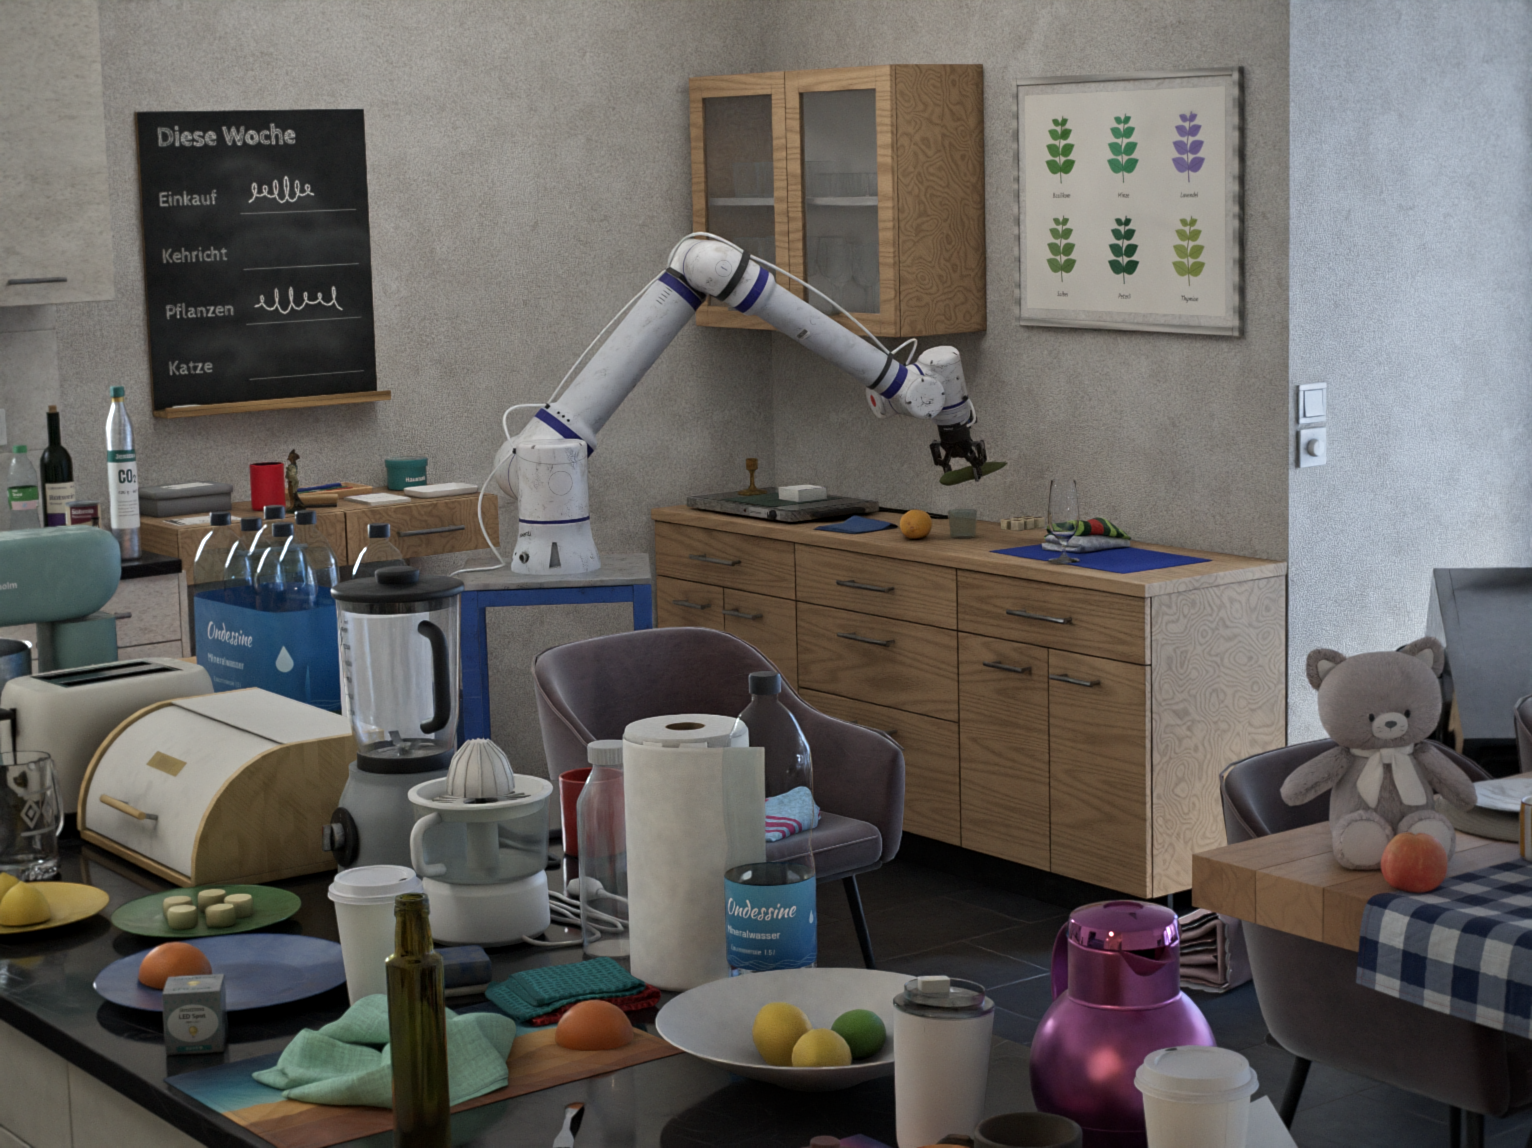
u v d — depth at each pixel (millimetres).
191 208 6522
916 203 6712
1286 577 6179
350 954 2686
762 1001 2614
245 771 3193
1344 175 6146
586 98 7172
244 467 6692
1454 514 6498
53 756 3479
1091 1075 2235
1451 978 3432
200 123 6513
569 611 7307
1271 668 6168
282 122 6641
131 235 6454
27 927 3055
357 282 6808
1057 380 6709
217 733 3343
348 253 6785
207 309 6573
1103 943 2246
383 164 6834
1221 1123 2060
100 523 6095
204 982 2642
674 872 2760
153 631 5944
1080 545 6327
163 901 3132
